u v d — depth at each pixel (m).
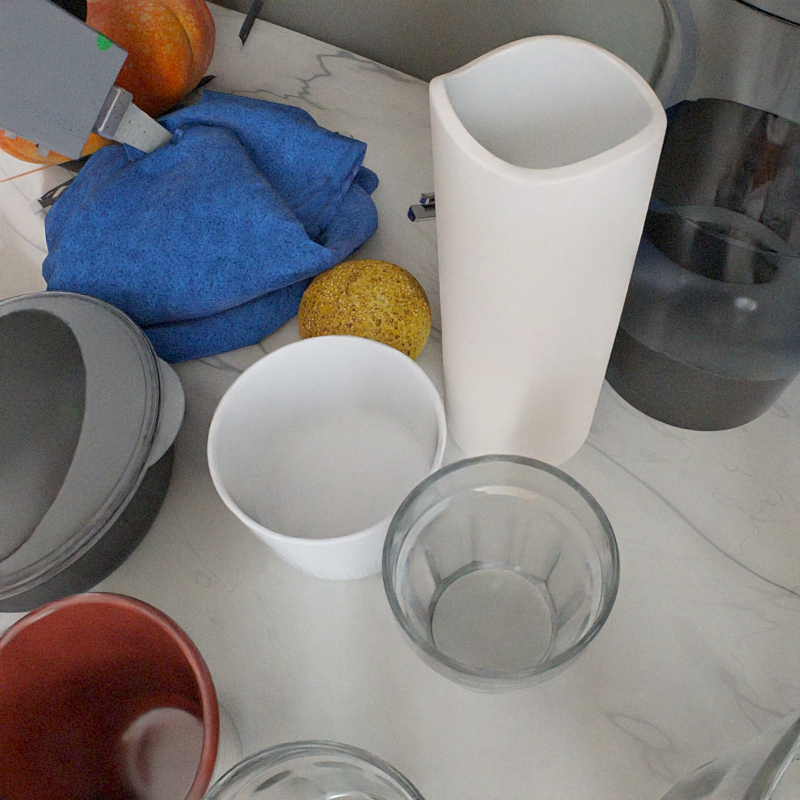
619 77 0.223
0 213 0.492
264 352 0.397
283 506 0.338
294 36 0.590
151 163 0.395
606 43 0.436
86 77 0.319
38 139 0.313
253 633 0.310
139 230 0.371
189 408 0.380
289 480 0.345
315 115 0.518
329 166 0.416
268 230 0.370
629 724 0.275
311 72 0.553
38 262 0.456
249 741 0.283
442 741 0.279
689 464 0.339
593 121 0.245
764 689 0.276
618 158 0.192
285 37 0.591
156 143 0.401
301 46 0.579
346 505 0.336
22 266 0.456
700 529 0.320
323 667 0.300
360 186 0.451
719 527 0.319
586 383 0.290
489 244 0.224
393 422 0.353
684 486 0.333
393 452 0.349
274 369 0.323
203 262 0.367
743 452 0.340
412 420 0.338
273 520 0.333
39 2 0.278
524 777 0.268
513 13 0.469
